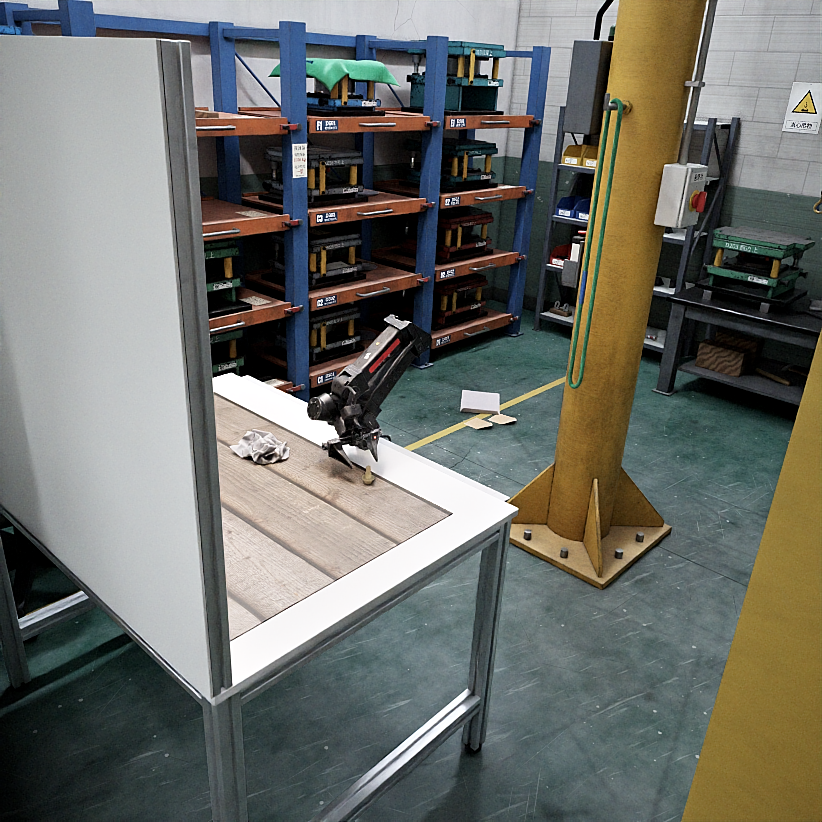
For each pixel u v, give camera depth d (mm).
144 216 984
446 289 5151
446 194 4804
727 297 4634
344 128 3927
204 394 1067
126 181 990
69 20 2822
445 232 5089
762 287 4575
